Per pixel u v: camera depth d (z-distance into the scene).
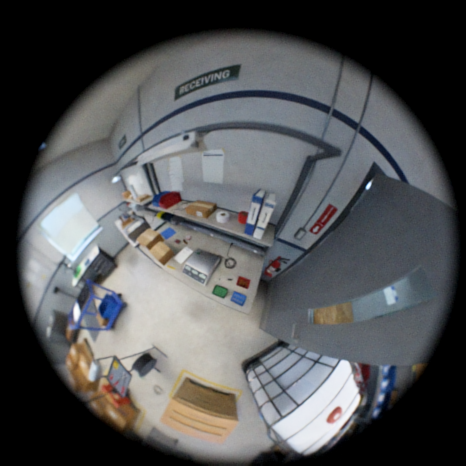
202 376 0.557
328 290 0.439
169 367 0.516
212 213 0.787
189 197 0.874
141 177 0.791
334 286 0.403
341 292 0.332
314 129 0.169
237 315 1.332
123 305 0.816
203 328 1.111
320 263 0.619
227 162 0.510
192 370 0.596
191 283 0.785
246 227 0.608
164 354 0.640
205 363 0.728
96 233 0.718
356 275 0.270
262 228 0.564
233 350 0.940
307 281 0.708
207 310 1.316
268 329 0.933
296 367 0.384
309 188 0.448
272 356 0.717
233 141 0.381
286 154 0.356
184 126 0.297
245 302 0.748
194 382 0.447
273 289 1.413
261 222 0.534
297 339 0.447
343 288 0.329
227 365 0.756
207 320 1.208
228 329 1.163
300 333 0.468
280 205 0.630
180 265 0.882
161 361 0.539
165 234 1.133
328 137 0.163
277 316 0.916
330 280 0.456
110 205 0.919
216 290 0.782
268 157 0.410
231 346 0.982
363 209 0.260
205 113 0.222
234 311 1.371
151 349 0.614
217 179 0.636
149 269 1.536
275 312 1.009
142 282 1.316
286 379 0.291
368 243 0.228
